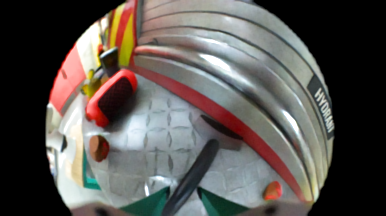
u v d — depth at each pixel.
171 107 0.201
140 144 0.157
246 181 0.141
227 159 0.160
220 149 0.152
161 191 0.095
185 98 0.213
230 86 0.131
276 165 0.143
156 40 0.126
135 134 0.165
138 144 0.157
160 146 0.160
